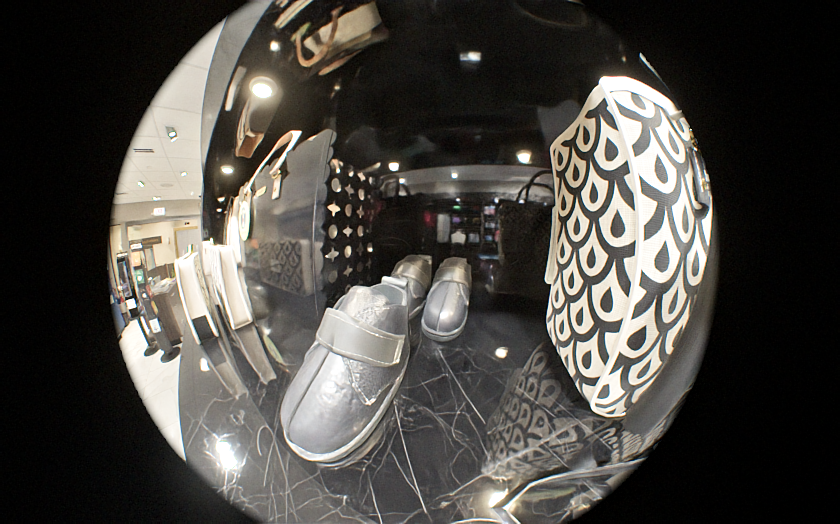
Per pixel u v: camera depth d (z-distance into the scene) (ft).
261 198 0.558
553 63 0.255
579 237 0.244
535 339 0.430
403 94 0.777
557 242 0.360
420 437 0.181
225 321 0.378
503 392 0.262
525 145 0.728
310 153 0.433
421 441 0.173
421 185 1.066
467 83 0.624
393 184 1.151
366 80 0.612
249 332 0.378
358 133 1.203
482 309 0.700
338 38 0.266
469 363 0.377
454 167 0.952
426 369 0.366
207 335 0.239
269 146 1.065
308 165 0.440
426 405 0.255
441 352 0.433
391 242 1.240
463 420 0.211
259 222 0.577
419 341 0.489
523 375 0.296
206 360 0.174
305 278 0.506
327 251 0.508
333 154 0.412
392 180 1.149
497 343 0.449
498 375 0.317
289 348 0.372
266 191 0.538
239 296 0.393
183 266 0.182
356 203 0.632
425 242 1.128
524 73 0.412
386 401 0.238
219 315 0.395
